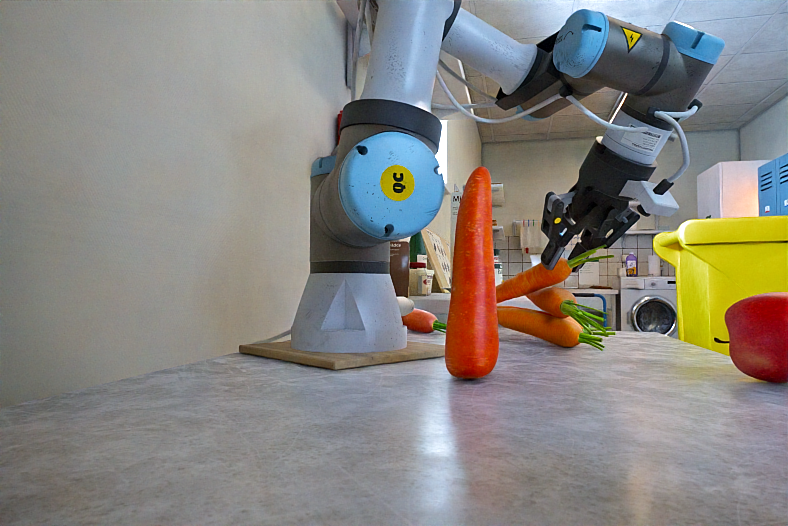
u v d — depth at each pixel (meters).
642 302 5.393
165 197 0.638
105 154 0.546
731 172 4.698
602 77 0.562
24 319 0.456
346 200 0.446
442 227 3.017
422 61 0.489
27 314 0.459
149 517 0.180
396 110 0.464
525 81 0.637
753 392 0.402
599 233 0.691
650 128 0.597
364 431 0.286
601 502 0.194
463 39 0.618
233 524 0.175
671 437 0.279
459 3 0.606
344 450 0.253
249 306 0.836
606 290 5.467
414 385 0.419
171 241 0.649
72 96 0.506
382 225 0.448
